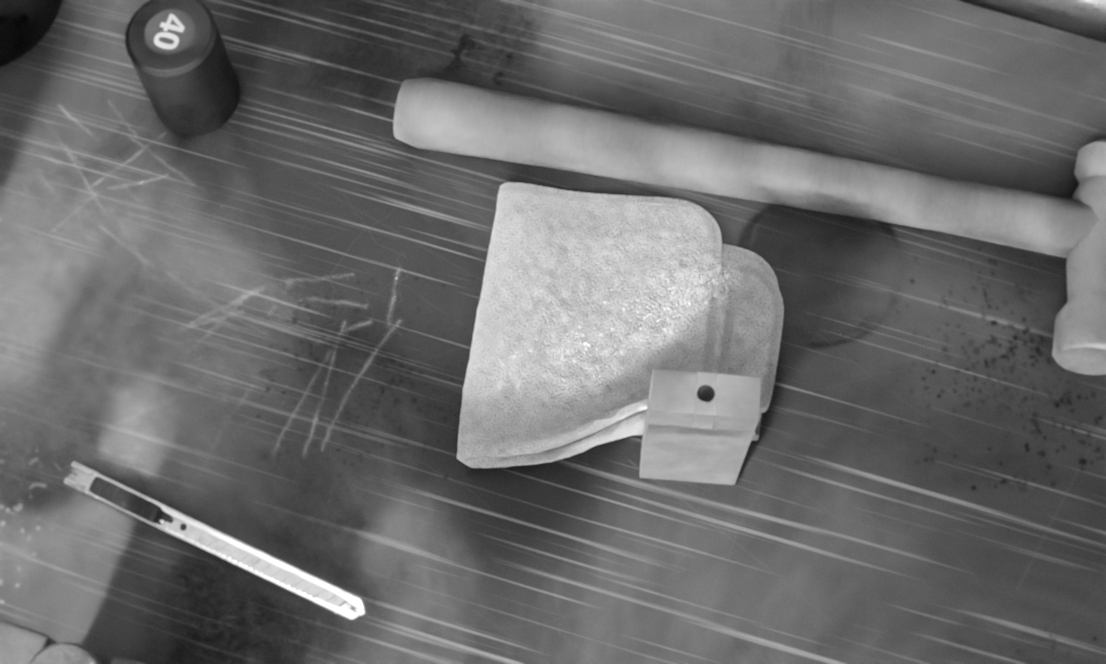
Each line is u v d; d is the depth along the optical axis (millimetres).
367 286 753
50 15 791
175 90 734
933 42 790
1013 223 736
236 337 746
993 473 725
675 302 741
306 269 756
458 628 705
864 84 783
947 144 774
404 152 773
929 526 718
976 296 751
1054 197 743
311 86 784
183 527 714
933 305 749
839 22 794
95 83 785
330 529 719
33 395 738
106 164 772
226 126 778
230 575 713
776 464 727
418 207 765
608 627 705
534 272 745
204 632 705
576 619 706
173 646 703
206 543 712
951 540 716
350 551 716
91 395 738
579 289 744
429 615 707
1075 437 730
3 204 766
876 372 740
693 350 735
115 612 708
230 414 735
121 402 737
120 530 719
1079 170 754
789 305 749
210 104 756
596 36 791
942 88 783
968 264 755
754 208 764
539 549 716
